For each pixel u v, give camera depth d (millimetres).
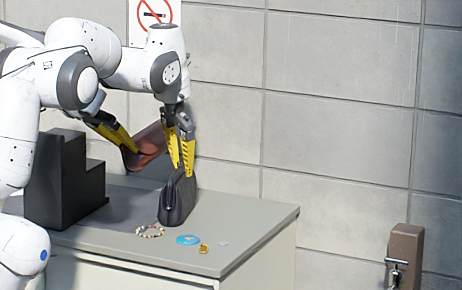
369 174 2637
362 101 2600
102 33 2148
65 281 2541
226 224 2580
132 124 2891
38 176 2486
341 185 2676
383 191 2633
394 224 2642
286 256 2715
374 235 2672
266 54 2677
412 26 2507
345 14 2563
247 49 2693
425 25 2493
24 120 1955
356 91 2599
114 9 2827
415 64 2521
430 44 2494
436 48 2491
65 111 2459
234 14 2685
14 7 2959
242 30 2686
